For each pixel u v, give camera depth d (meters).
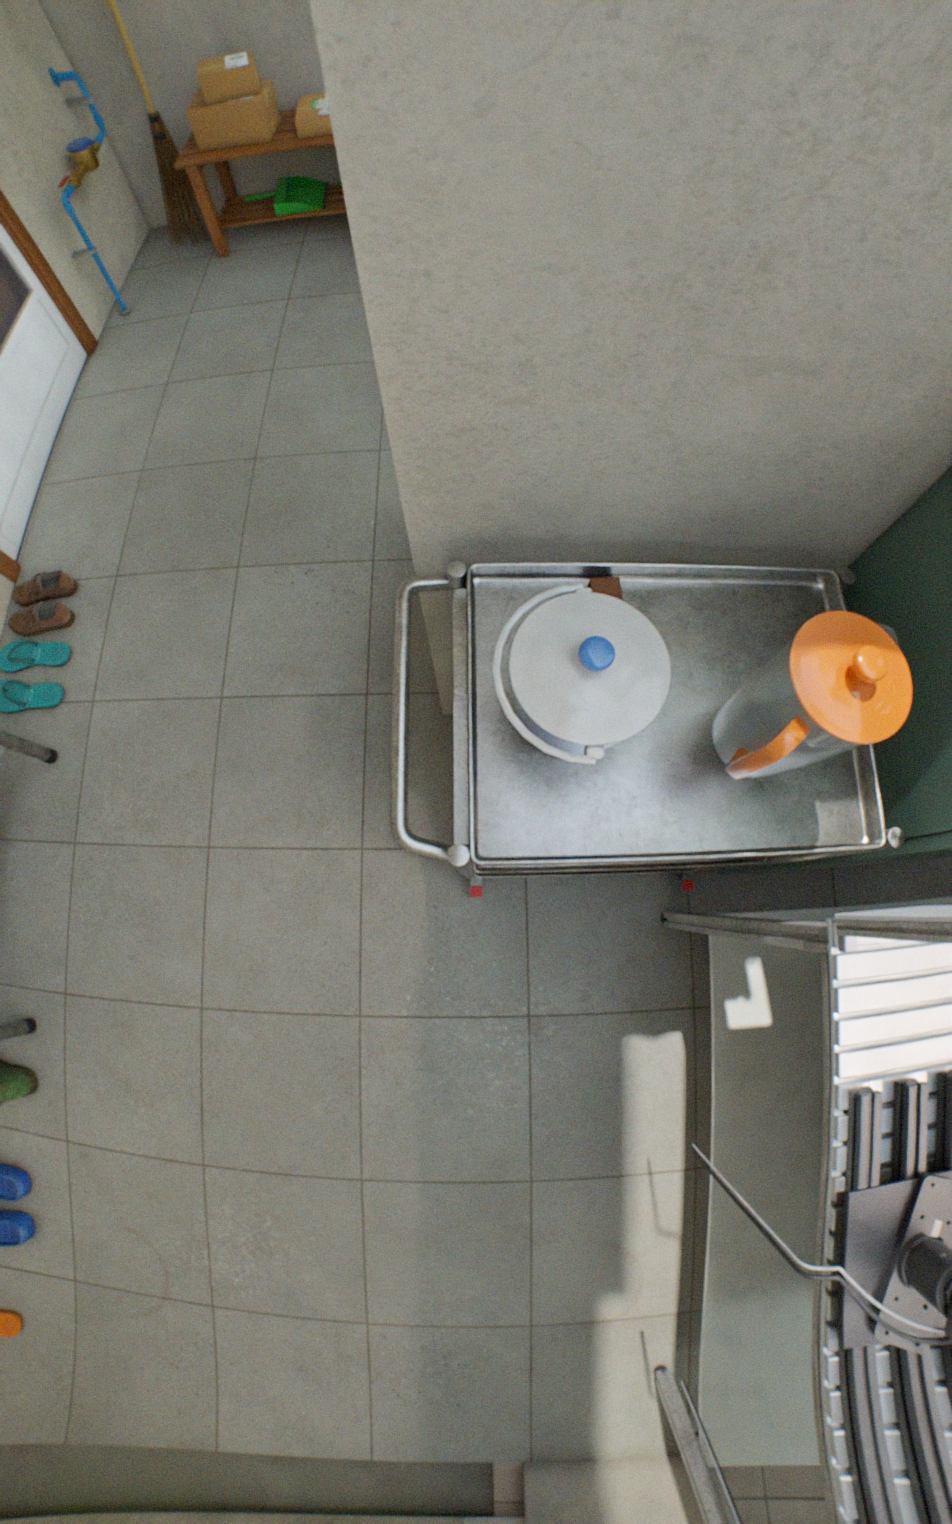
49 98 1.456
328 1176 1.249
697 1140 1.258
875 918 0.580
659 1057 1.313
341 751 1.516
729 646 0.753
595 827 0.696
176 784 1.498
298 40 1.522
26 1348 1.103
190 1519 1.007
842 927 0.649
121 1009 1.350
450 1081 1.308
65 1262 1.164
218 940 1.396
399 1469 1.052
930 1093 0.608
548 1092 1.298
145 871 1.440
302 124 1.598
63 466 1.789
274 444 1.776
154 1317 1.134
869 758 0.687
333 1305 1.157
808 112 0.263
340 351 1.880
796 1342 0.927
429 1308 1.156
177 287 2.023
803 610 0.766
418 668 1.571
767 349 0.455
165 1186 1.233
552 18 0.230
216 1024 1.343
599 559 0.813
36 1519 1.018
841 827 0.689
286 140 1.649
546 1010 1.348
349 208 0.342
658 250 0.373
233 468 1.755
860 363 0.454
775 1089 1.082
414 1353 1.122
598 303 0.424
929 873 1.406
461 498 0.681
